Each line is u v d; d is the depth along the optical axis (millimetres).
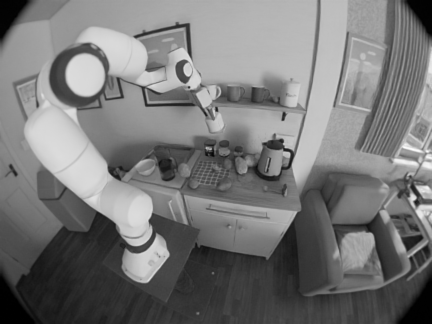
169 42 863
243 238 1081
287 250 1299
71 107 203
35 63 853
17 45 561
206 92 657
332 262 671
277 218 857
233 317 851
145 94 1122
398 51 463
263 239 1033
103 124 1440
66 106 193
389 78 580
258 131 1104
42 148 172
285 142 1066
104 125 1445
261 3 627
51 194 1040
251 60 841
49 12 650
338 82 760
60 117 192
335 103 830
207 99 679
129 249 445
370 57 594
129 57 283
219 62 891
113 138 1521
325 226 882
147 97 1140
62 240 1255
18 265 670
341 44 615
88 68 170
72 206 1250
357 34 546
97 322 676
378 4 377
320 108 871
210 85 942
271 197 823
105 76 208
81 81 168
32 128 152
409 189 829
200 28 785
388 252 654
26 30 577
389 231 726
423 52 346
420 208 640
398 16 330
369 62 613
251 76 898
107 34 219
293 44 722
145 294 976
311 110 896
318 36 642
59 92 154
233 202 827
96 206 338
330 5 507
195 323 813
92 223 1527
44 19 705
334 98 821
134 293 968
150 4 721
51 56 1008
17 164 864
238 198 830
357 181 891
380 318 497
